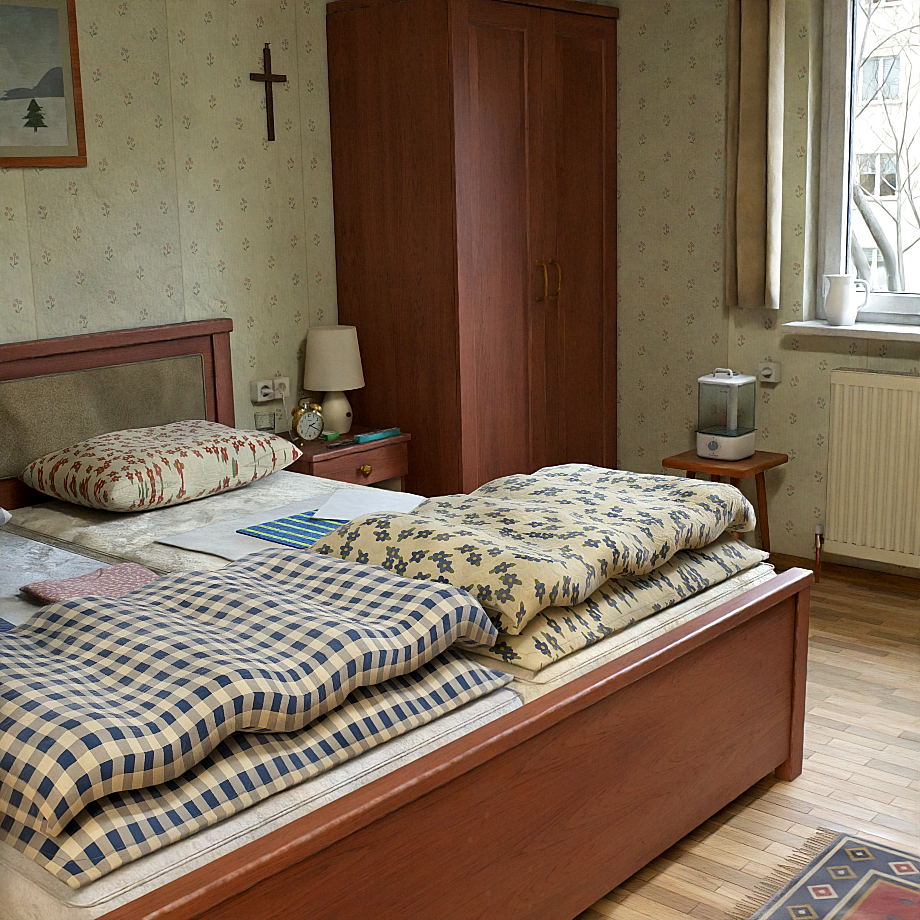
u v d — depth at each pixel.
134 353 3.827
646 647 2.388
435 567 2.363
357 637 1.927
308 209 4.330
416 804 1.897
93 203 3.696
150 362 3.856
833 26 4.110
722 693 2.600
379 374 4.404
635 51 4.545
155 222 3.869
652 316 4.700
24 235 3.542
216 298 4.082
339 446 4.084
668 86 4.481
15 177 3.498
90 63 3.628
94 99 3.653
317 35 4.261
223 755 1.769
